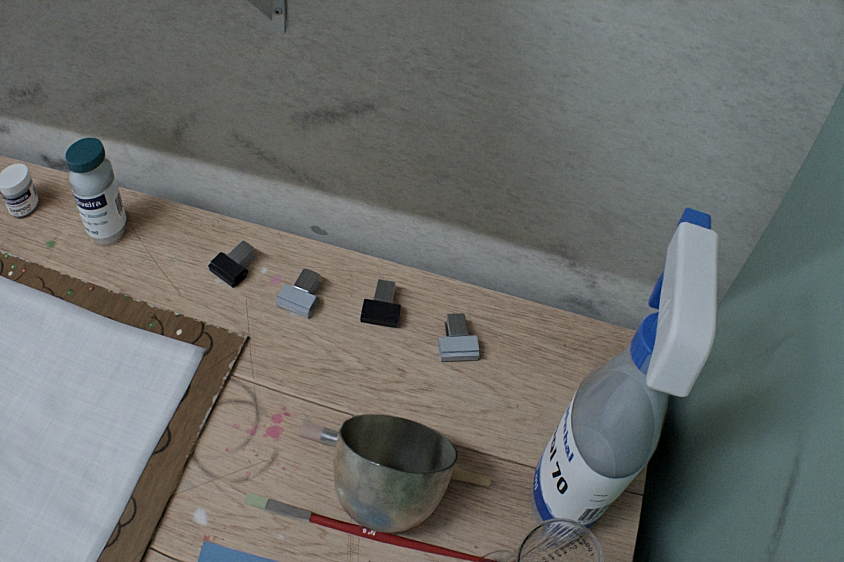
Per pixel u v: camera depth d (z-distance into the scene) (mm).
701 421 563
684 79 453
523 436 558
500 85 504
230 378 563
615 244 591
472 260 657
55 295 587
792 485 357
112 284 608
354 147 590
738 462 452
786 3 382
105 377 542
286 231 699
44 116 664
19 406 513
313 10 494
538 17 452
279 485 511
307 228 687
